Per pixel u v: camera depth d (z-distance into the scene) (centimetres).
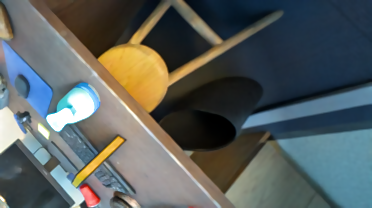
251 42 47.2
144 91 44.4
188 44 58.3
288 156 58.0
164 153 23.3
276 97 50.7
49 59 29.4
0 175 70.1
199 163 68.3
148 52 37.3
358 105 39.2
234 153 59.8
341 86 41.0
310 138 51.0
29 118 70.9
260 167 52.8
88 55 23.4
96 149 38.7
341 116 43.9
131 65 42.2
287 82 47.0
